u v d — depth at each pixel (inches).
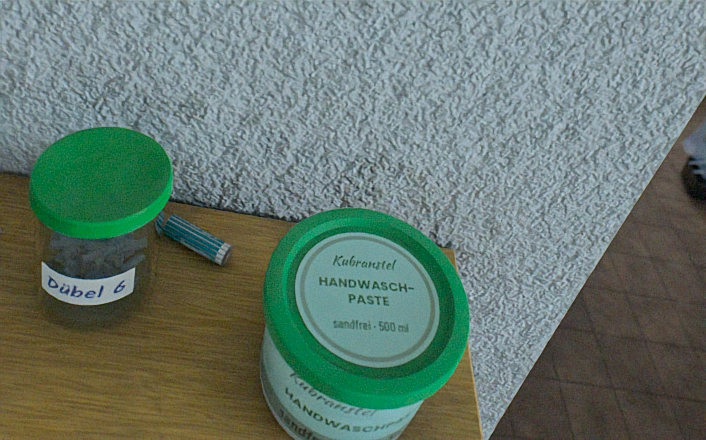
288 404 13.60
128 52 16.49
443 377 12.85
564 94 17.10
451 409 15.47
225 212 18.87
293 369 12.61
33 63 16.64
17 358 14.13
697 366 91.74
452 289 14.70
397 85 16.96
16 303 15.15
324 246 15.04
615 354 90.18
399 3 15.75
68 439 13.06
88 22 16.06
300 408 13.35
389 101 17.21
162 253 17.21
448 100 17.20
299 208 19.16
